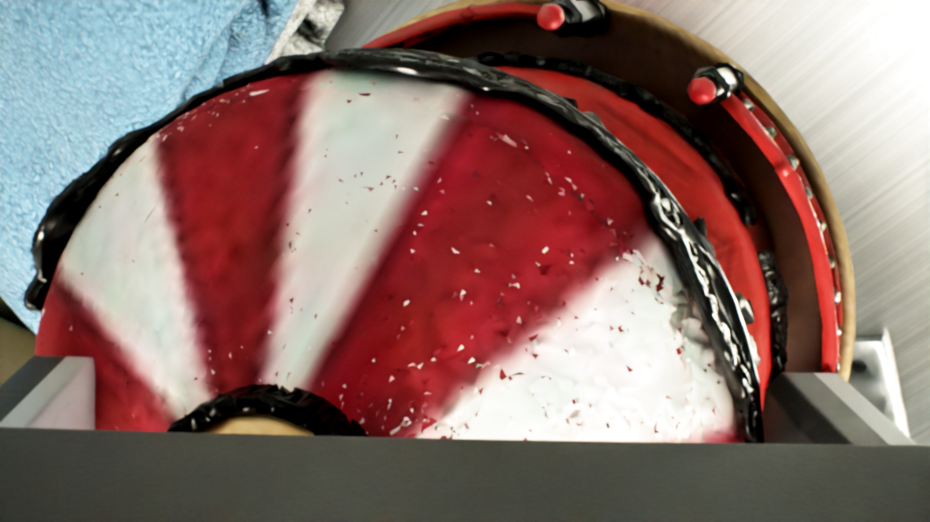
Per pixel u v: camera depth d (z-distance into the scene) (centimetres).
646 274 15.8
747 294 22.3
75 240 18.0
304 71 17.2
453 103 16.3
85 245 17.7
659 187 16.7
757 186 24.2
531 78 22.8
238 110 16.9
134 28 43.1
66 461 10.3
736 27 45.6
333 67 17.1
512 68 23.0
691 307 16.0
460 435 15.3
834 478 10.4
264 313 15.8
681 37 24.2
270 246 16.1
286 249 16.0
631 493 10.1
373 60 16.1
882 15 43.3
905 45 43.4
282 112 16.6
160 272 16.7
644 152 22.4
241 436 10.8
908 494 10.2
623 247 15.8
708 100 21.3
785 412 16.4
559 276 15.7
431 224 15.8
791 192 22.5
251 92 17.0
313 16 51.5
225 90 18.0
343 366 15.4
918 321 48.1
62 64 44.9
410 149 16.1
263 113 16.7
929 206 45.8
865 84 44.7
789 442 16.1
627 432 15.7
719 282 16.6
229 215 16.4
